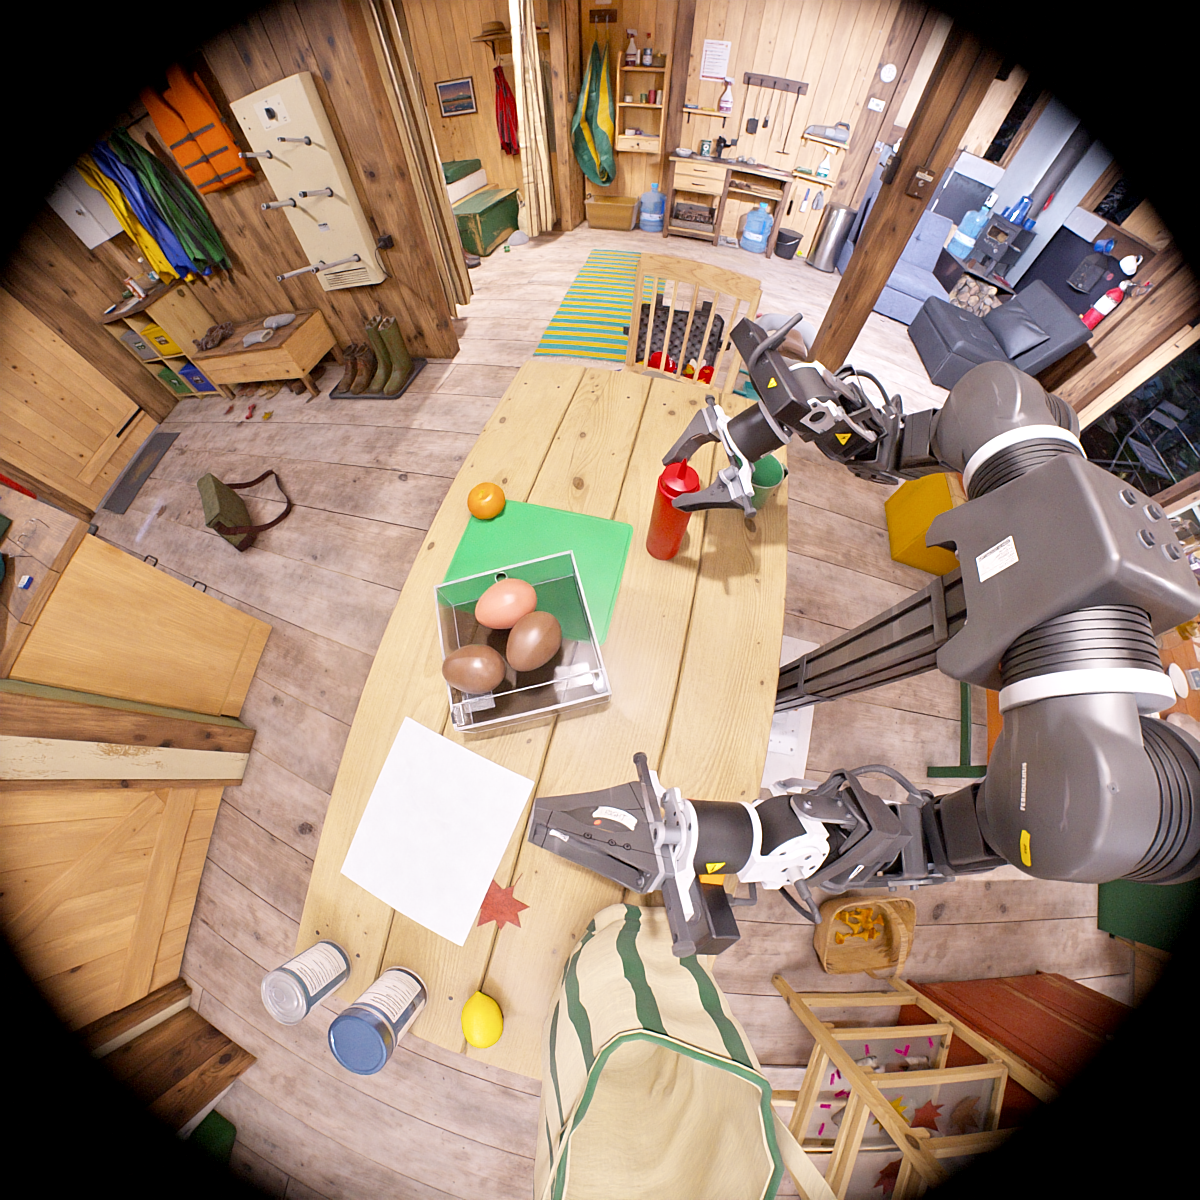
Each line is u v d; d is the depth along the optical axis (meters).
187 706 0.986
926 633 0.292
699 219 2.619
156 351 1.647
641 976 0.251
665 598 0.591
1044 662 0.145
